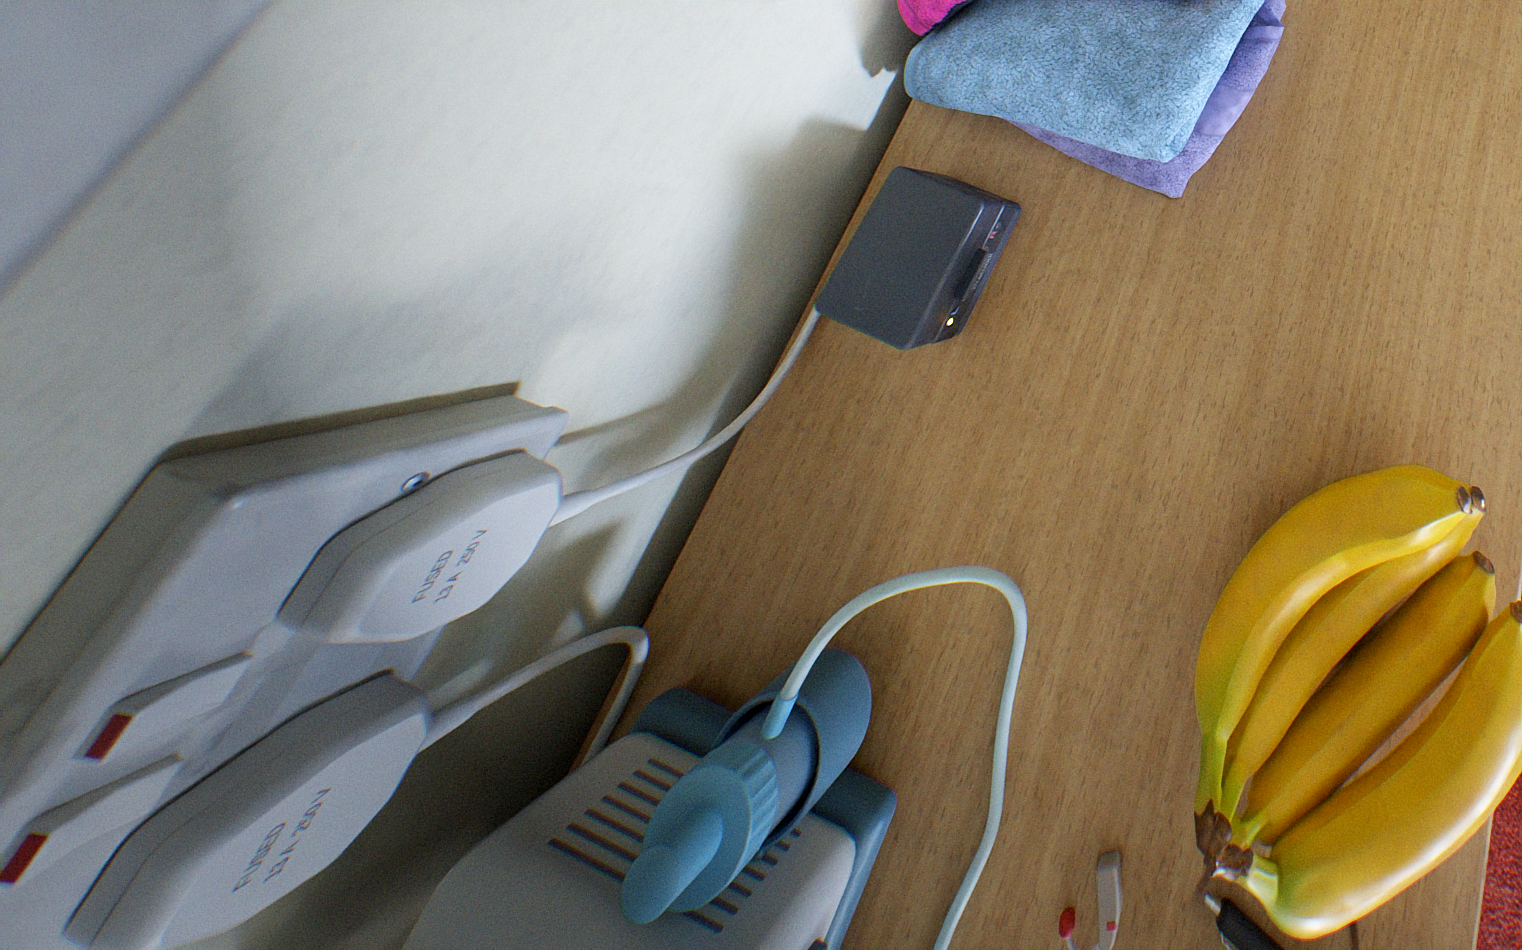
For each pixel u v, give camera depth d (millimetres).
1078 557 328
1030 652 315
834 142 383
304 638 189
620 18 252
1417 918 283
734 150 318
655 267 294
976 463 343
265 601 179
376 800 200
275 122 176
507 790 293
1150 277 376
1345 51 426
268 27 170
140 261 161
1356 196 393
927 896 285
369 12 187
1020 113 355
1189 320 368
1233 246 382
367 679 207
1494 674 256
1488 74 421
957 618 320
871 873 287
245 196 174
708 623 319
